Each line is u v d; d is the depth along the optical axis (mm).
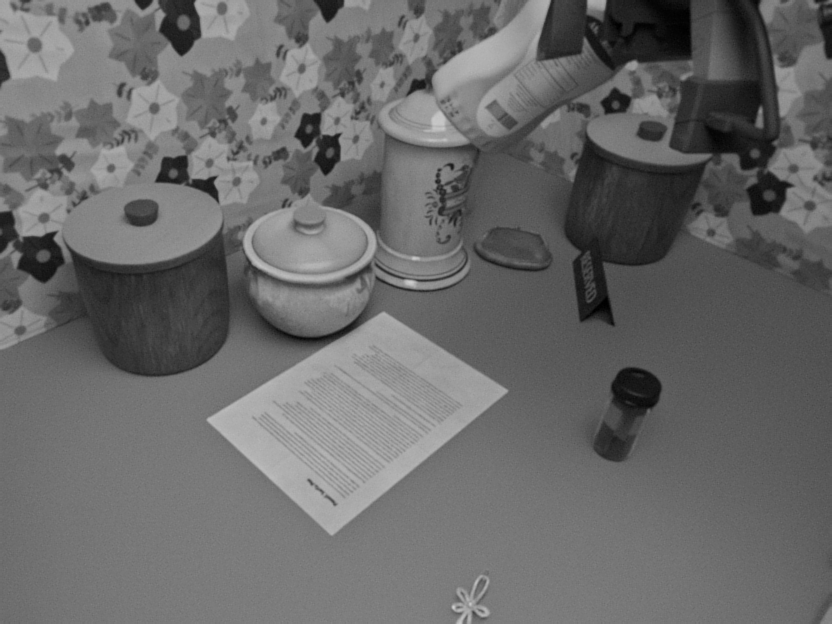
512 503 705
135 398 803
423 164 870
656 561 658
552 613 615
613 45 509
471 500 706
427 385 834
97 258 717
